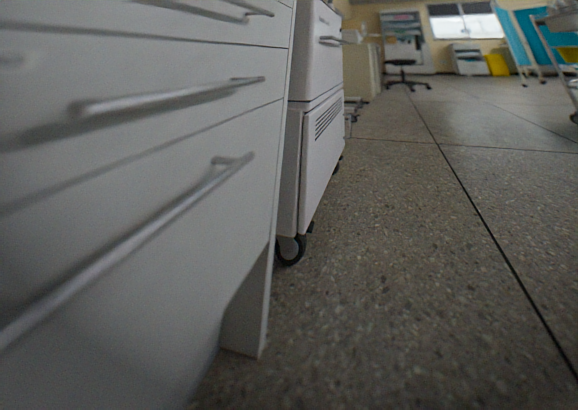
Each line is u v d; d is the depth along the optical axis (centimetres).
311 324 31.4
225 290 24.2
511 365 27.0
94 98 14.6
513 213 52.9
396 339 29.6
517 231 47.5
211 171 24.3
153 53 19.8
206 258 22.4
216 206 24.4
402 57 442.0
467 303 33.8
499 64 407.6
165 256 18.7
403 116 139.6
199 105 23.9
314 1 63.8
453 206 55.6
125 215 16.4
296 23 60.7
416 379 25.9
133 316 16.1
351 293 35.4
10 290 11.3
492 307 33.2
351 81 188.0
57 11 14.2
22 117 12.3
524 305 33.4
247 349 28.4
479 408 23.7
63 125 13.8
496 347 28.7
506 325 31.0
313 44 57.5
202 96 24.4
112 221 15.6
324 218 52.0
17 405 11.1
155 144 19.0
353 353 28.3
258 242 30.5
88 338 13.8
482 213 53.0
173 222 19.7
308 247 44.1
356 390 25.1
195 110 23.3
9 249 11.4
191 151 22.3
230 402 24.4
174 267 19.3
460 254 42.2
